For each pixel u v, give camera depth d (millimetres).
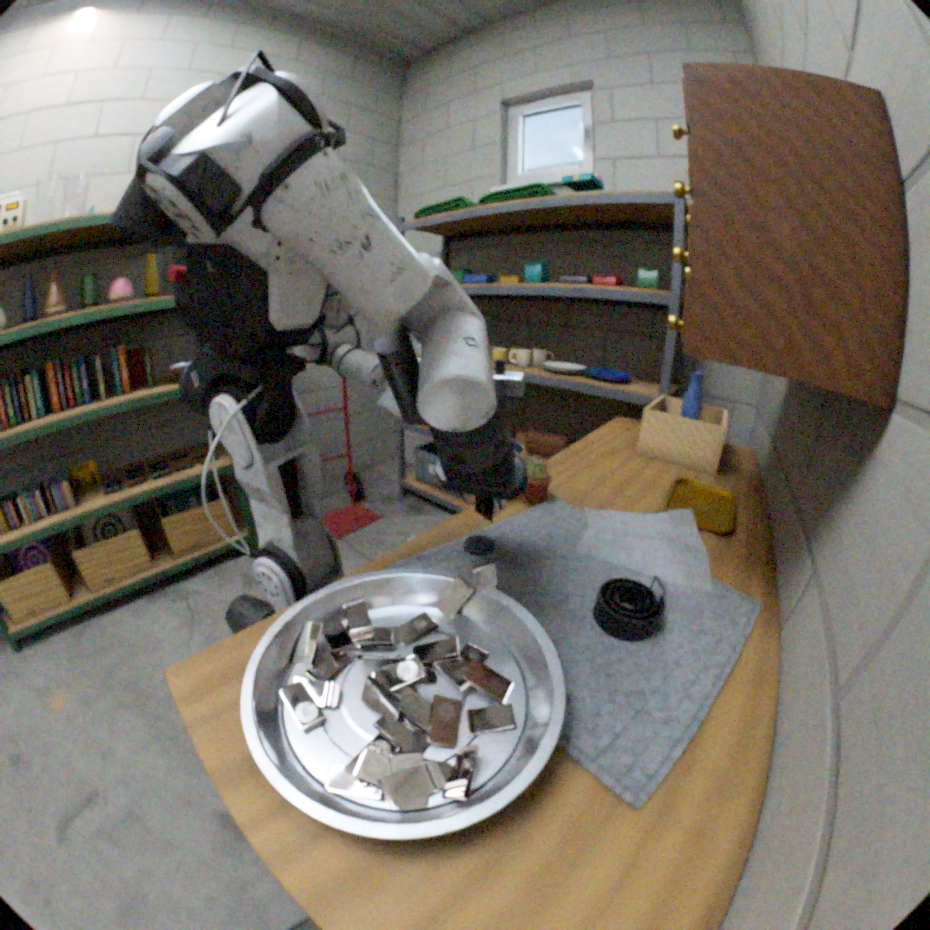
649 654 351
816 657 226
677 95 1008
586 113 1363
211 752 216
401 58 1742
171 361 1499
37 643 771
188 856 392
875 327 188
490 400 289
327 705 274
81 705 657
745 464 930
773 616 376
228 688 287
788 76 137
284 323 518
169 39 660
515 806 210
